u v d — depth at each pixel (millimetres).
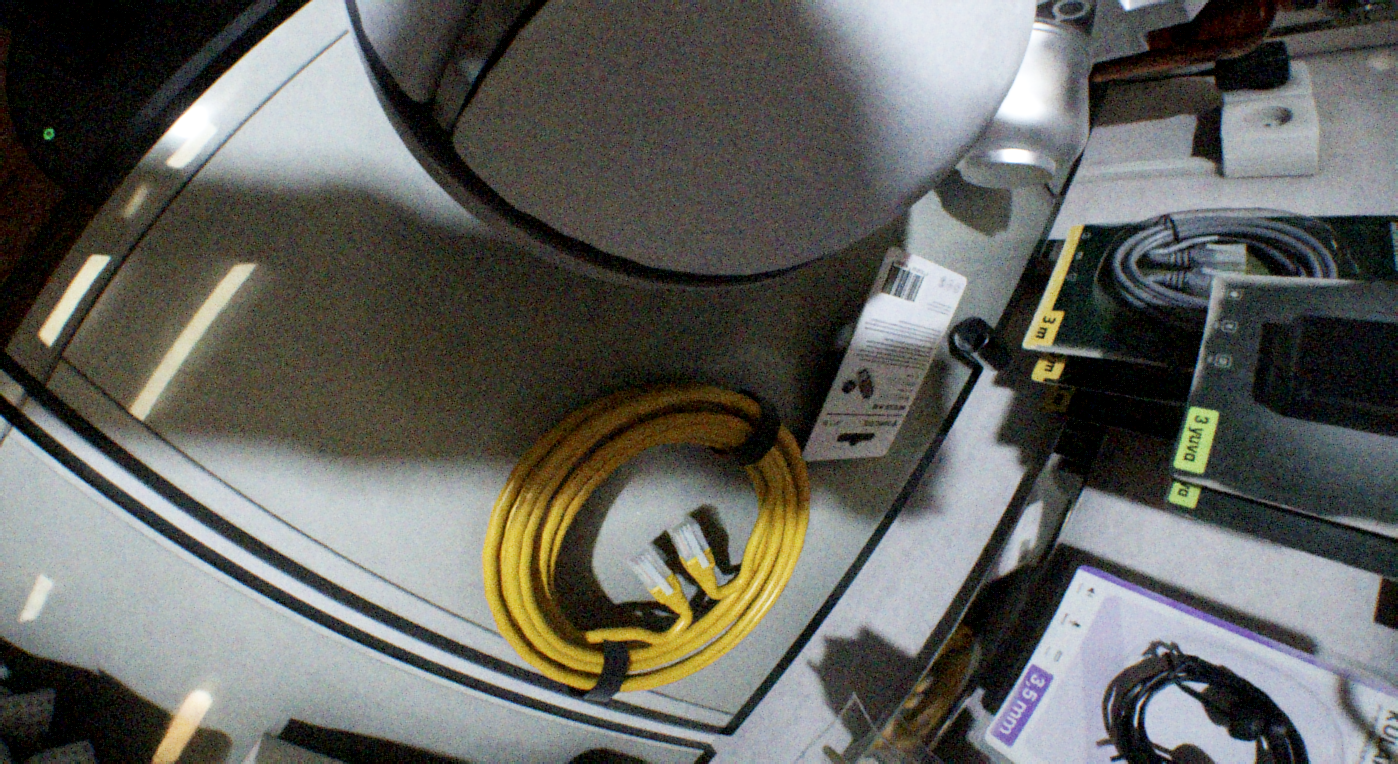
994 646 209
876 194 70
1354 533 71
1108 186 377
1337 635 109
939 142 64
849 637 287
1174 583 178
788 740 260
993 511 280
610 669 161
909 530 313
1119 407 232
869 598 298
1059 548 235
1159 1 124
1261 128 237
